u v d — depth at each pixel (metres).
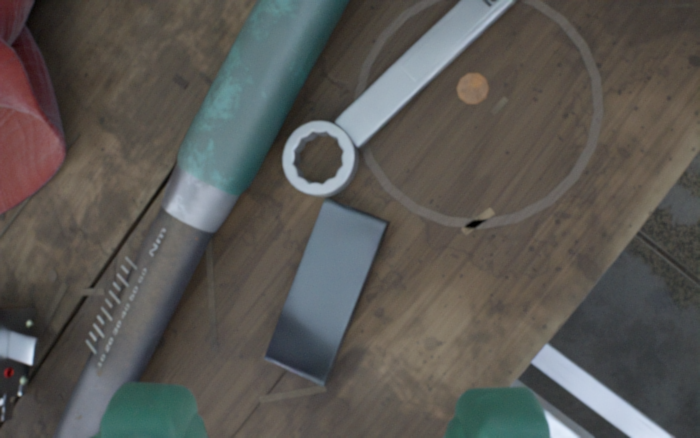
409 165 0.258
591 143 0.239
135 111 0.294
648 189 0.233
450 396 0.247
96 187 0.297
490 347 0.245
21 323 0.292
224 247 0.277
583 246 0.238
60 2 0.312
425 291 0.253
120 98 0.297
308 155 0.269
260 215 0.273
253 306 0.271
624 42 0.239
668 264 1.007
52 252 0.301
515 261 0.244
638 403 1.003
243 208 0.276
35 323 0.302
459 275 0.250
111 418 0.106
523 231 0.244
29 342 0.282
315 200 0.267
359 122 0.259
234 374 0.272
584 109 0.241
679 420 0.983
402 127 0.260
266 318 0.269
